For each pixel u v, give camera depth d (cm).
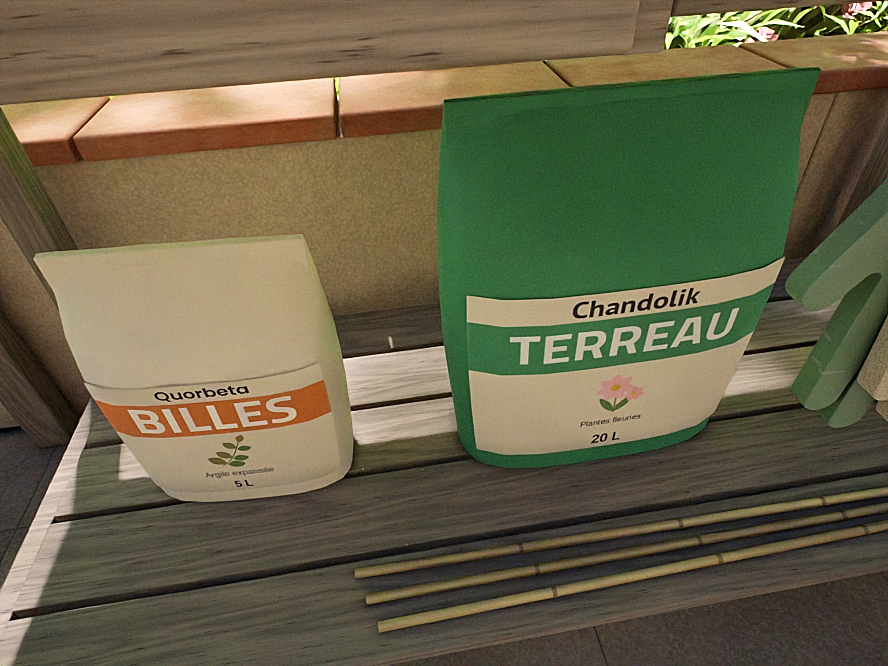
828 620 68.9
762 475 62.4
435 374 76.6
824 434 66.4
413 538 57.9
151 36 14.2
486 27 15.3
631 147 46.6
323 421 56.6
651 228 47.3
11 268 79.1
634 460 64.5
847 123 85.9
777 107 47.1
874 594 71.1
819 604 70.4
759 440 66.1
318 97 76.8
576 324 50.3
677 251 48.3
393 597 52.6
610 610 51.7
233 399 51.8
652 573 53.4
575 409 58.0
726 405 70.5
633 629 68.9
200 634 51.3
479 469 64.3
